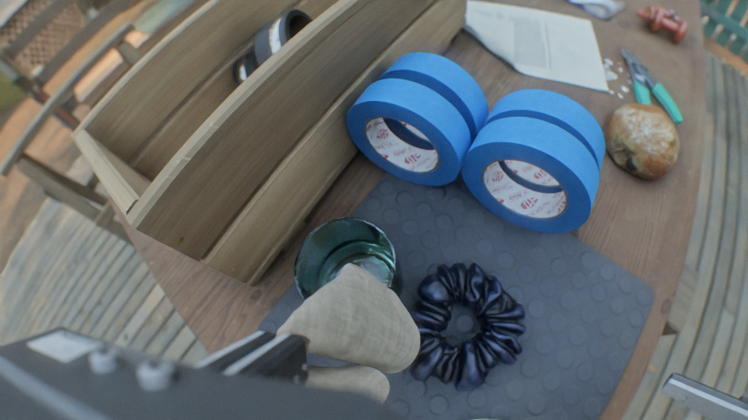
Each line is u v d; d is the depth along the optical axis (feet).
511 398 0.766
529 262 0.920
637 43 1.252
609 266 0.852
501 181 0.950
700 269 2.725
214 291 1.103
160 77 0.949
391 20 0.908
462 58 1.375
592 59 1.238
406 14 0.955
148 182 0.994
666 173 0.874
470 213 1.029
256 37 1.000
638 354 0.728
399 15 0.927
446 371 0.747
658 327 0.740
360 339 0.477
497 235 0.978
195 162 0.605
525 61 1.300
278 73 0.671
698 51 1.161
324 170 1.040
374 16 0.832
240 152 0.700
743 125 3.269
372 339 0.504
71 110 5.948
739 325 2.271
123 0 5.500
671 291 0.771
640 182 0.950
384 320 0.546
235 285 1.097
